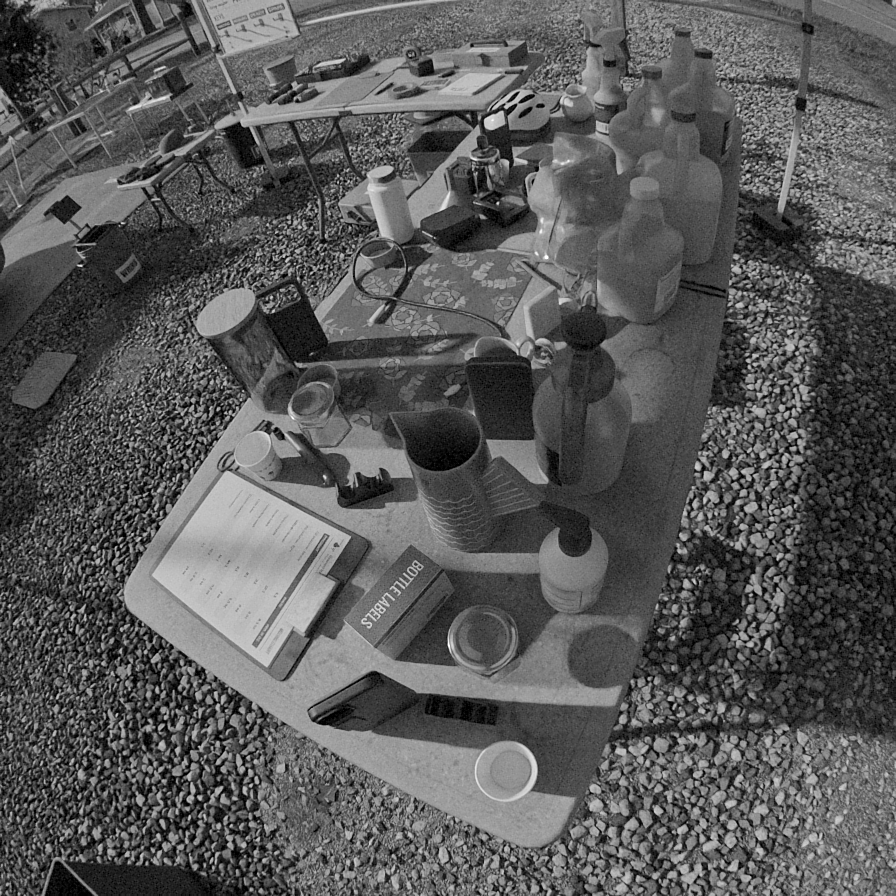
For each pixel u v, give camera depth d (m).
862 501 1.280
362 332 0.959
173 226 3.146
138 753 1.338
